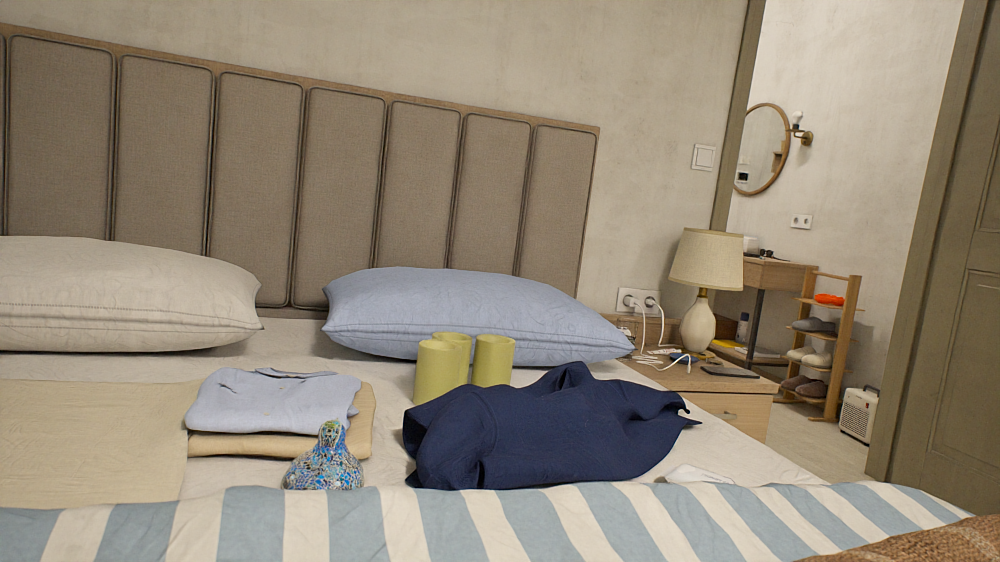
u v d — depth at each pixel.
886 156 3.596
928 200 2.711
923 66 3.441
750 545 0.664
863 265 3.676
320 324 1.669
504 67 1.977
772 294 4.313
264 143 1.708
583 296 2.179
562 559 0.590
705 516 0.695
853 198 3.774
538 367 1.513
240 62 1.759
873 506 0.785
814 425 3.509
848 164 3.826
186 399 0.997
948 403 2.529
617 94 2.102
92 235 1.626
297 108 1.727
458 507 0.641
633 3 2.070
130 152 1.622
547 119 1.991
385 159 1.823
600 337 1.451
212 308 1.221
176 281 1.225
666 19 2.113
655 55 2.121
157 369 1.181
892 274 3.505
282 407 0.913
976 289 2.459
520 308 1.428
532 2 1.972
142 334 1.191
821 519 0.742
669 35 2.125
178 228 1.680
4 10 1.594
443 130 1.850
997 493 2.345
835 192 3.897
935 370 2.578
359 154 1.785
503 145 1.908
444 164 1.864
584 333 1.443
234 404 0.908
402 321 1.336
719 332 4.468
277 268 1.768
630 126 2.134
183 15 1.703
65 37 1.594
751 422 1.913
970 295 2.482
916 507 0.790
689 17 2.136
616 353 1.465
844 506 0.778
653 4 2.091
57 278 1.155
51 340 1.153
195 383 1.080
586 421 0.993
